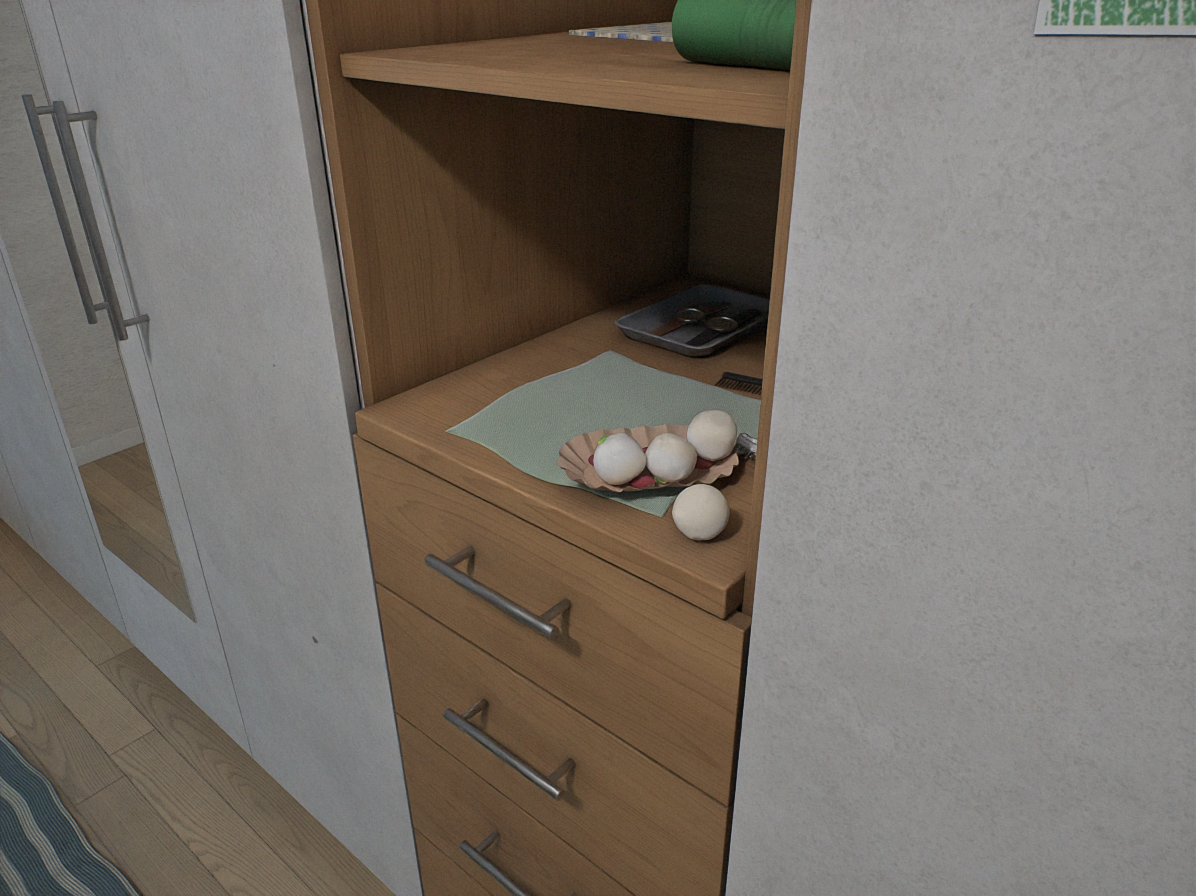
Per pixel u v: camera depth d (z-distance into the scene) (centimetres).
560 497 78.7
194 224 102.9
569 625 83.0
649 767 82.9
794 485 59.7
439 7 86.5
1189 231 39.9
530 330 110.7
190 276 108.6
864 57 46.4
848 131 48.4
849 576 59.5
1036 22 40.6
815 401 56.2
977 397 49.1
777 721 69.2
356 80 82.3
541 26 96.9
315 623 122.9
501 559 86.4
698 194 126.3
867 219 49.5
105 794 169.4
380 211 88.7
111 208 116.7
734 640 69.1
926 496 53.5
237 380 110.7
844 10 46.2
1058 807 55.4
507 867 111.2
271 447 111.4
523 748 97.3
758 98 55.1
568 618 82.7
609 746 86.0
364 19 81.0
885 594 58.1
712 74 63.8
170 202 104.9
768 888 77.8
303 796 155.1
